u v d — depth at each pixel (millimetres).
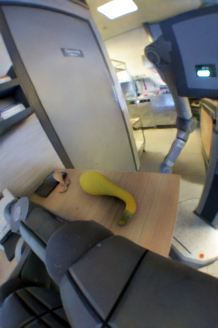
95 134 897
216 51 119
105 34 1752
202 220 754
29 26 259
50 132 583
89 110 809
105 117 981
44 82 485
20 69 354
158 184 326
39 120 518
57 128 619
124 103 1260
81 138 782
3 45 228
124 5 687
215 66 154
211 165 529
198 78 224
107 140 1039
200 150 1750
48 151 595
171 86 417
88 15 521
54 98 562
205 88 228
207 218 712
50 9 260
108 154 1072
